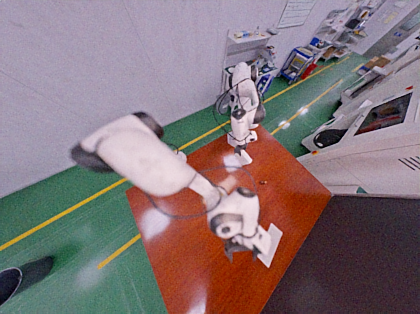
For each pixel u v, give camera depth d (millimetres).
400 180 713
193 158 952
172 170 199
